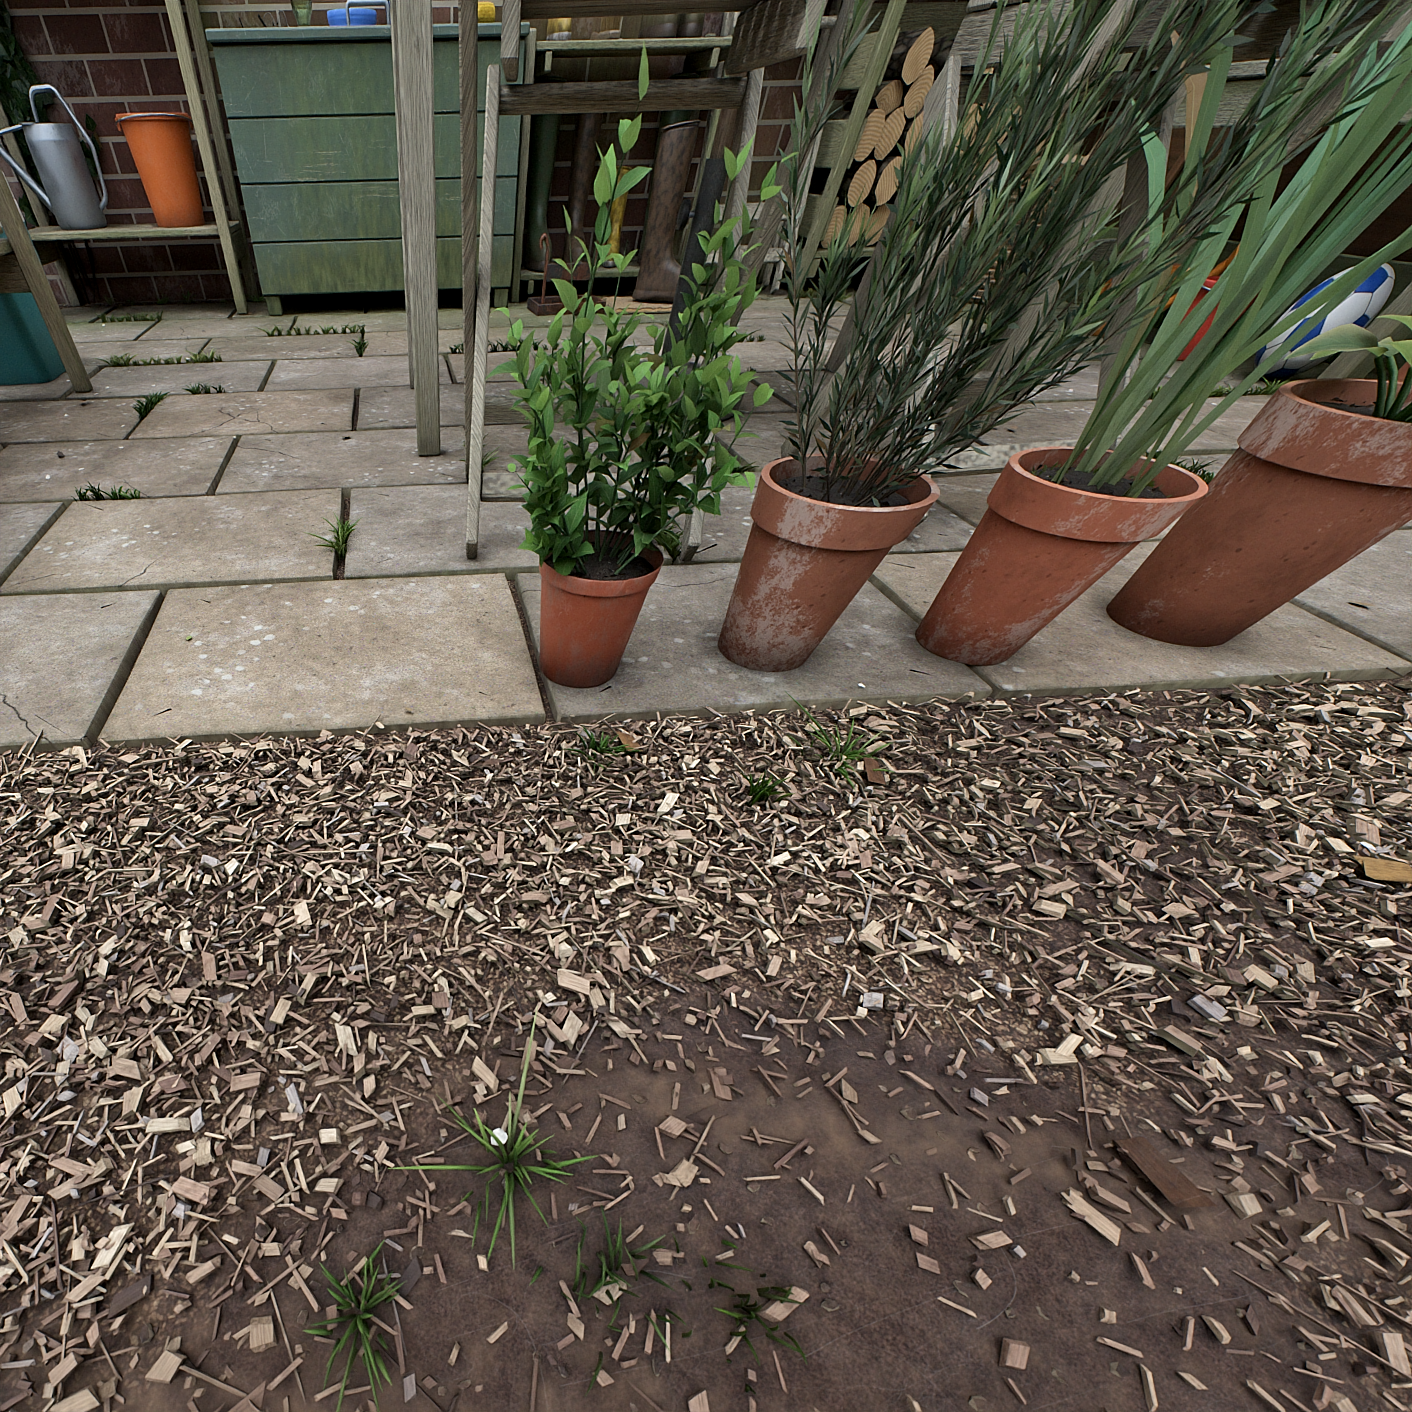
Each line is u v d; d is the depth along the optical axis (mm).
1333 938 439
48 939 444
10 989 421
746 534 871
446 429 1208
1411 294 1080
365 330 1866
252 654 687
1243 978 402
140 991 420
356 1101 366
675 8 628
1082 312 350
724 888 478
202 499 990
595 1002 403
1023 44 331
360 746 573
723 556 828
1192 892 465
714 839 499
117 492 992
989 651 631
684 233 2198
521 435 1178
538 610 741
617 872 490
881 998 402
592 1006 401
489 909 469
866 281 1312
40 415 1324
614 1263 314
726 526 890
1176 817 502
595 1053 389
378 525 909
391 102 1679
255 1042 388
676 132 1709
